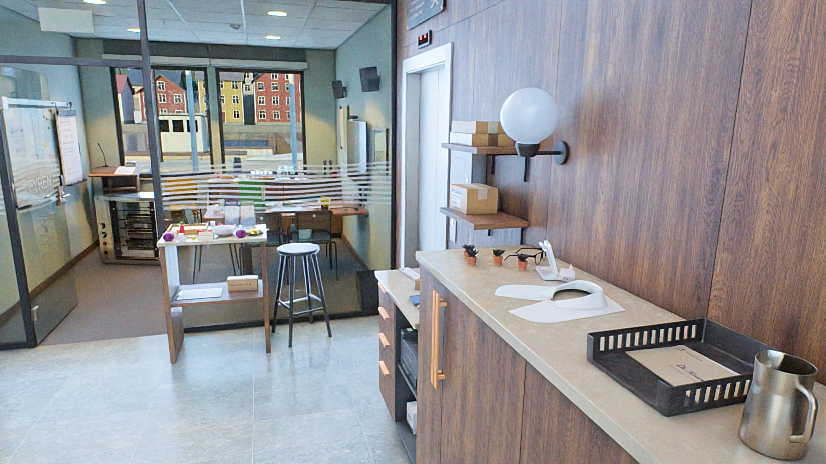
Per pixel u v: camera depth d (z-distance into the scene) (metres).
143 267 6.124
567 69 1.942
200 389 3.418
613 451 0.988
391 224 4.609
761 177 1.211
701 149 1.371
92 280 5.622
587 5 1.807
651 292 1.576
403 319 2.654
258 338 4.213
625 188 1.665
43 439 2.872
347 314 4.668
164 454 2.759
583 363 1.177
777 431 0.841
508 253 2.132
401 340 2.637
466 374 1.713
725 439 0.902
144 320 4.550
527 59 2.223
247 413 3.149
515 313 1.470
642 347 1.236
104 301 4.998
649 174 1.559
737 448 0.877
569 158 1.958
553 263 1.770
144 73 3.806
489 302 1.560
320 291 4.178
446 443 1.948
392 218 4.595
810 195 1.105
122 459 2.715
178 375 3.597
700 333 1.284
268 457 2.746
